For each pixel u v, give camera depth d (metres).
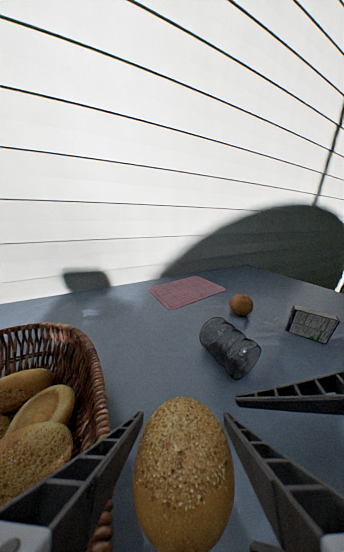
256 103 0.692
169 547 0.063
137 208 0.645
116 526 0.122
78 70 0.428
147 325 0.395
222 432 0.102
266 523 0.124
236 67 0.602
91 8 0.392
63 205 0.534
